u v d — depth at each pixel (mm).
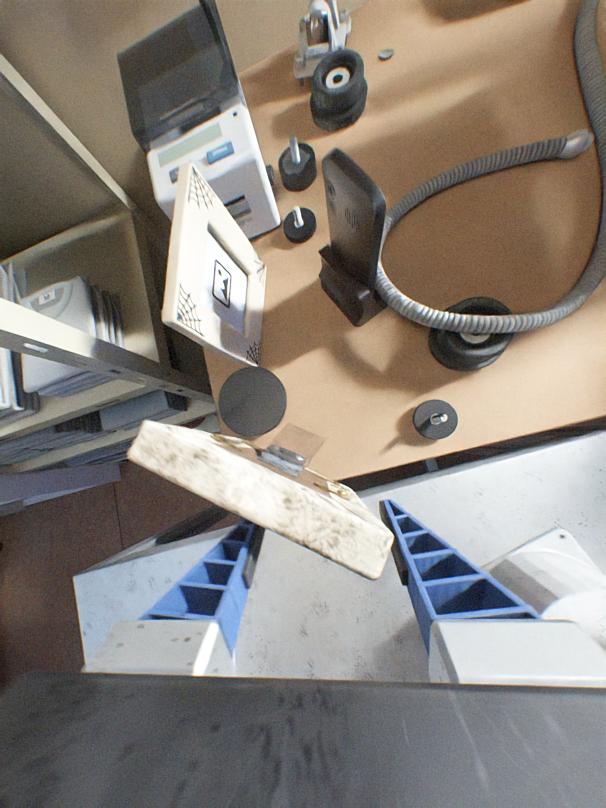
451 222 309
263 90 385
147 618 71
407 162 328
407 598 279
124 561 355
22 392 473
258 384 310
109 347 353
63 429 680
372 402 306
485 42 324
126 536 1305
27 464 897
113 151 452
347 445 307
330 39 328
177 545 353
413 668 271
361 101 335
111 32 337
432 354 293
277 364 335
